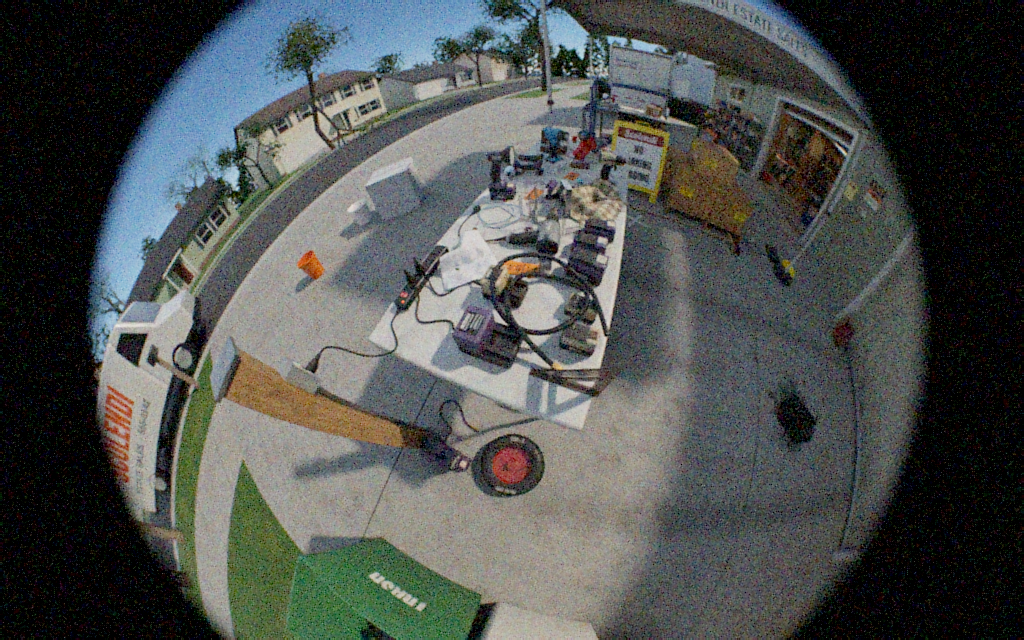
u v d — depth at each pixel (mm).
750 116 1987
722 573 492
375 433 698
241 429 1254
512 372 591
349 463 1143
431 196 2581
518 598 700
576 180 1055
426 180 2900
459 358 626
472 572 802
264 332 1853
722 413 1038
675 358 1272
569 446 1121
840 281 907
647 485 944
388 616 343
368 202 2880
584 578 728
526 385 570
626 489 957
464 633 389
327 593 440
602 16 1202
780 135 1763
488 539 905
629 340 1376
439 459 944
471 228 909
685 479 908
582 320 634
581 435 1141
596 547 818
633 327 1417
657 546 746
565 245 800
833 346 925
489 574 793
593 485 999
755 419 950
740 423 972
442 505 1014
